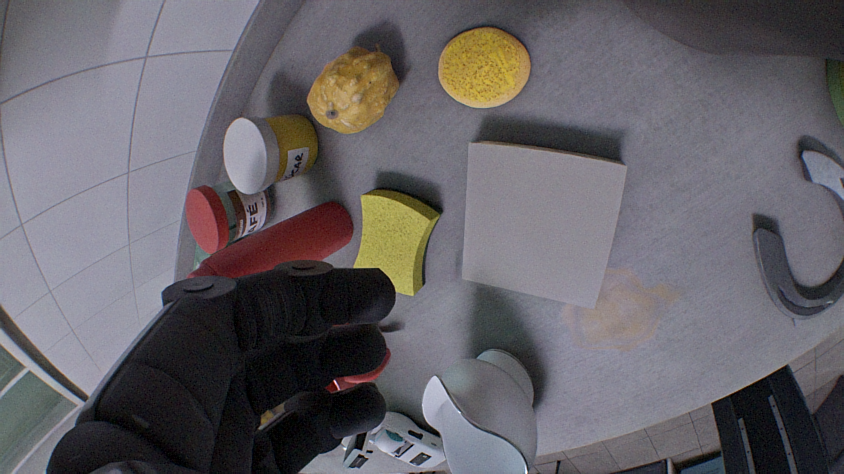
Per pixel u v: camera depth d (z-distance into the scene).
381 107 0.221
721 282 0.200
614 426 0.311
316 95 0.200
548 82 0.197
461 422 0.337
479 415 0.238
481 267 0.258
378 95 0.210
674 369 0.252
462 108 0.232
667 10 0.102
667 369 0.255
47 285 0.200
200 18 0.161
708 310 0.215
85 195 0.195
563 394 0.320
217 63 0.227
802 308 0.158
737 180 0.162
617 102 0.182
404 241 0.281
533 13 0.173
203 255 0.371
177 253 0.467
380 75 0.200
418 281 0.309
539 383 0.327
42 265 0.177
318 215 0.296
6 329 0.137
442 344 0.357
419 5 0.198
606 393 0.297
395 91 0.223
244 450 0.051
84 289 0.284
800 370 0.802
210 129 0.299
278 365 0.075
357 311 0.077
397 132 0.264
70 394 0.360
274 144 0.246
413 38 0.216
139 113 0.193
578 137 0.208
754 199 0.160
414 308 0.349
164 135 0.249
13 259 0.123
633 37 0.152
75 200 0.185
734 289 0.196
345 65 0.190
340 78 0.191
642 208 0.210
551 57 0.186
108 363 0.487
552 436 0.356
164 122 0.234
